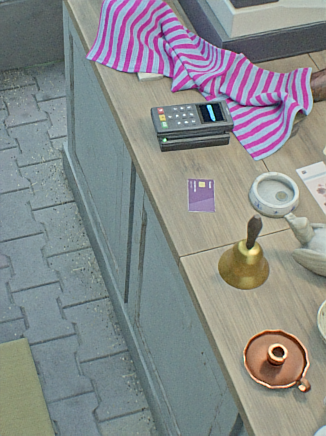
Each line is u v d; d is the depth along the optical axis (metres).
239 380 1.403
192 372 1.750
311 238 1.510
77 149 2.568
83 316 2.527
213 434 1.678
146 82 1.897
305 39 1.917
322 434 1.275
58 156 2.963
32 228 2.753
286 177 1.669
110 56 1.943
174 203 1.664
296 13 1.849
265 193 1.669
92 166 2.381
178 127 1.727
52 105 3.133
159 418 2.204
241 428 1.540
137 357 2.326
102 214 2.392
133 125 1.808
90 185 2.481
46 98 3.158
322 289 1.524
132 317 2.279
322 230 1.523
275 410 1.363
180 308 1.735
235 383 1.399
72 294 2.580
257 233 1.452
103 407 2.325
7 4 3.013
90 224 2.618
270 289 1.526
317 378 1.401
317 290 1.522
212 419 1.688
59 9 3.100
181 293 1.697
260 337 1.449
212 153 1.753
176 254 1.595
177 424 2.041
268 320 1.482
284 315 1.488
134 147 1.765
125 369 2.406
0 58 3.198
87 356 2.435
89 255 2.679
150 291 1.987
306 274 1.547
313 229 1.545
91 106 2.203
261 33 1.864
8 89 3.197
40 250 2.692
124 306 2.402
